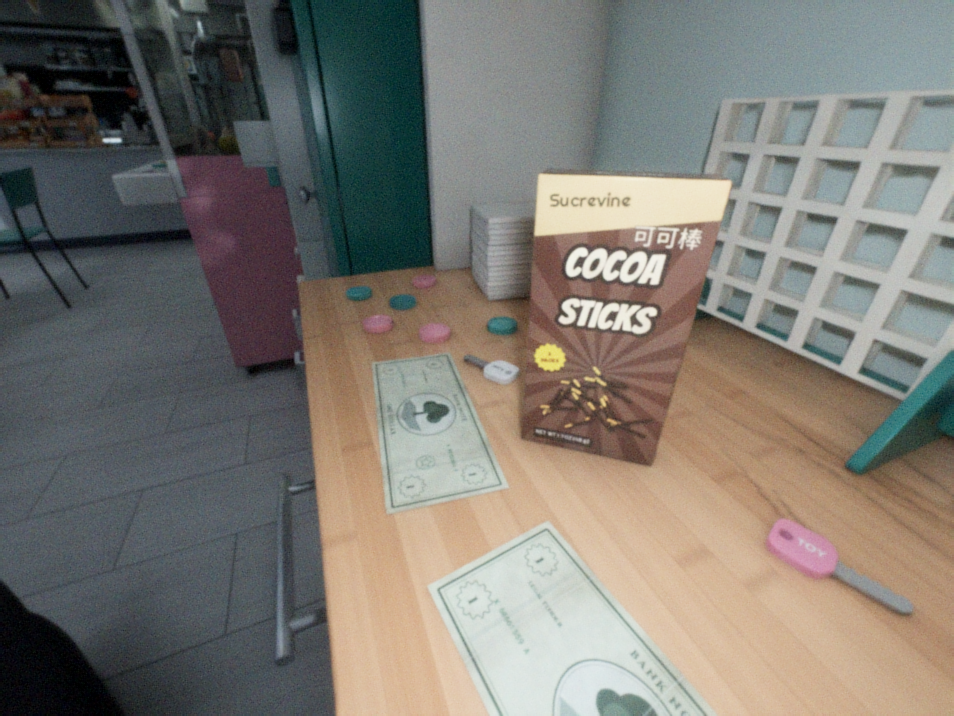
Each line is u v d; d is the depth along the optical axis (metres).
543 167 0.542
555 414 0.242
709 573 0.183
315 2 0.477
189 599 1.059
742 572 0.183
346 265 0.629
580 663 0.152
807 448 0.253
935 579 0.181
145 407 1.767
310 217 0.978
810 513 0.211
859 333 0.259
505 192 0.537
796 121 0.330
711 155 0.328
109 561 1.150
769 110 0.283
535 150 0.527
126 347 2.235
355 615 0.167
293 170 0.921
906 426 0.225
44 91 5.413
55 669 0.575
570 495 0.221
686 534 0.200
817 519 0.208
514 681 0.147
